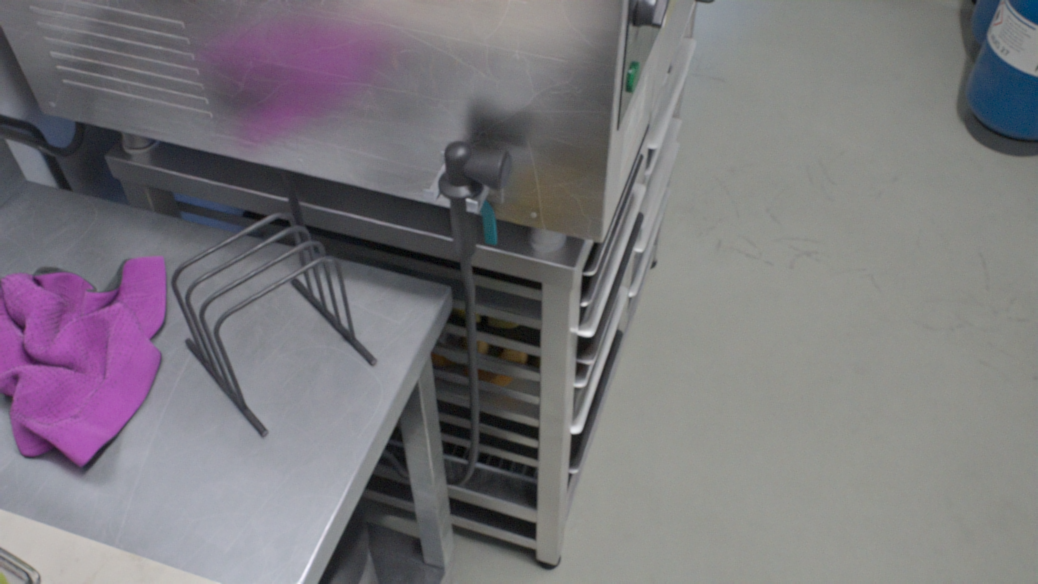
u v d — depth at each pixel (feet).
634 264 6.620
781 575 5.914
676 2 3.852
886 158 8.394
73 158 4.524
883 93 8.982
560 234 3.841
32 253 3.880
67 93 3.833
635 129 3.581
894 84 9.069
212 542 3.057
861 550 6.018
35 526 3.090
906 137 8.574
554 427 4.705
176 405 3.397
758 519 6.160
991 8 8.746
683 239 7.774
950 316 7.238
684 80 5.955
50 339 3.448
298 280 3.742
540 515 5.427
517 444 5.601
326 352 3.546
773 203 8.038
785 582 5.885
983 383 6.838
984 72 8.103
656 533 6.101
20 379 3.279
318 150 3.603
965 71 9.193
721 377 6.884
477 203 3.227
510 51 2.984
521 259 3.845
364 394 3.423
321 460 3.249
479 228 3.934
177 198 5.415
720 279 7.492
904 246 7.709
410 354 3.538
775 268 7.563
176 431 3.327
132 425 3.344
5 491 3.180
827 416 6.665
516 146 3.267
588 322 4.442
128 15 3.394
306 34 3.201
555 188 3.353
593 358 4.563
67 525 3.099
